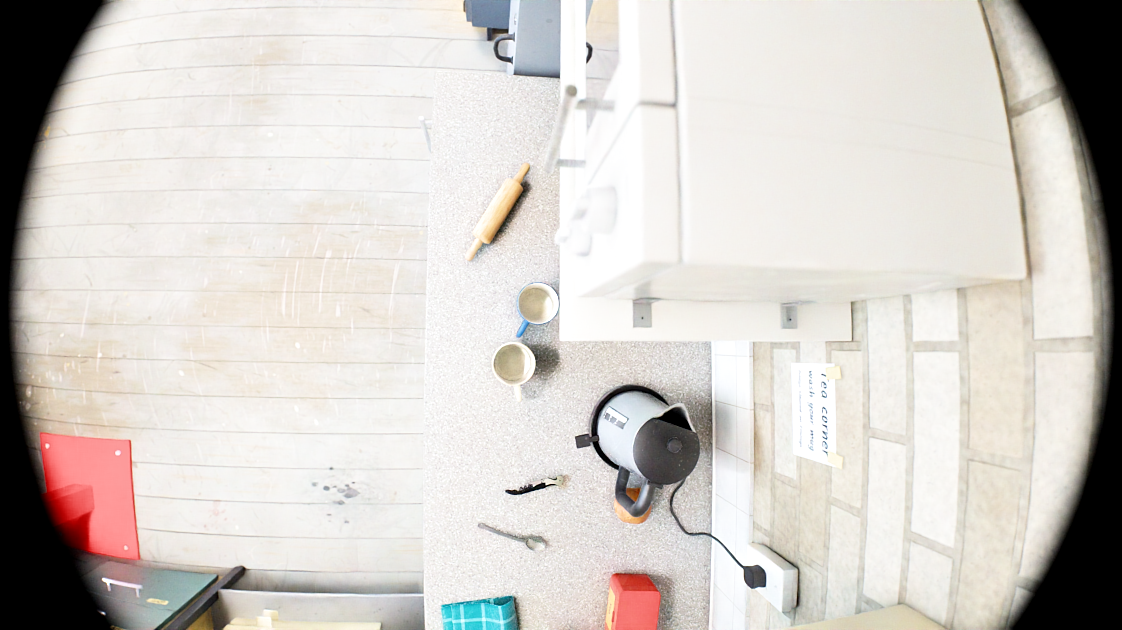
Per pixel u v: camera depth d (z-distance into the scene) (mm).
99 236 1687
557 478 965
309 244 1807
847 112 344
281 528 1718
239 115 1799
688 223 320
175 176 1748
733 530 926
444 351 964
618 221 369
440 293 970
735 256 323
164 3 1776
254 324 1758
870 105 348
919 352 519
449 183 988
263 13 1837
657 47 328
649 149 322
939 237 349
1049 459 355
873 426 587
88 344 1654
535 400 982
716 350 1024
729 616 918
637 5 329
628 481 996
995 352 422
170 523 1656
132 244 1707
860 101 347
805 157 336
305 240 1805
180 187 1749
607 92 411
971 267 352
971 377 449
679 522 1000
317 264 1806
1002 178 364
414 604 1565
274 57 1832
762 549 795
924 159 352
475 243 958
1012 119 393
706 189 323
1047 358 366
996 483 410
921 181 350
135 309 1694
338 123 1852
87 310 1662
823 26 348
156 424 1677
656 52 328
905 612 487
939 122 358
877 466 576
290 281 1787
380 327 1823
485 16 1799
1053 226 359
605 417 933
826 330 624
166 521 1654
